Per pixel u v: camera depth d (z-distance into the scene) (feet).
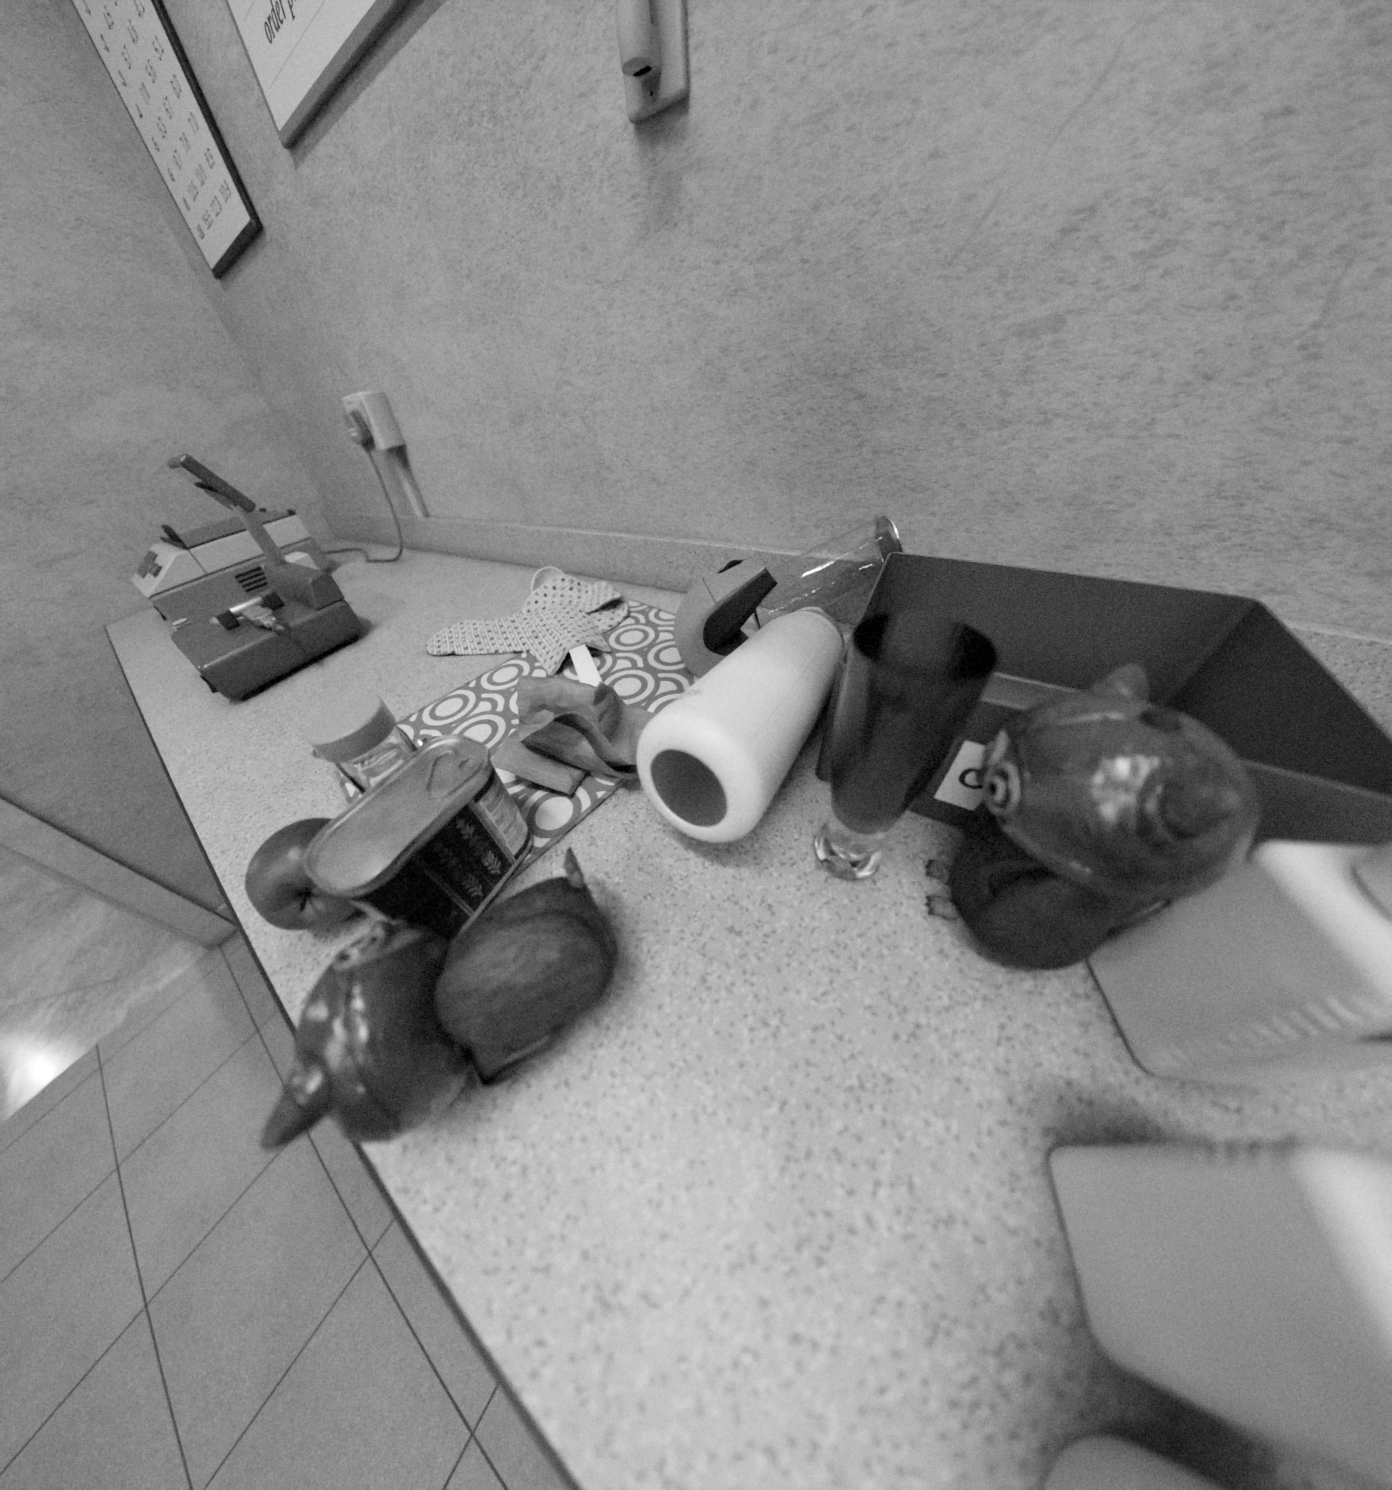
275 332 2.416
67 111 1.907
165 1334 1.975
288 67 1.327
